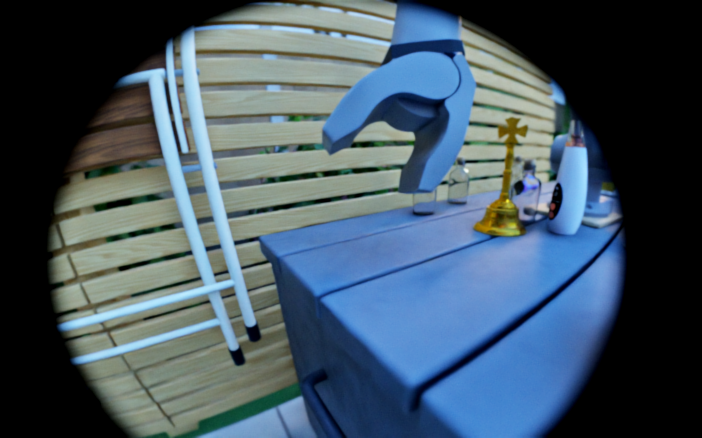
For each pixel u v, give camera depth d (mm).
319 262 268
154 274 411
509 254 251
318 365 319
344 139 210
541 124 835
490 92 649
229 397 580
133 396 456
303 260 276
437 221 388
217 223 378
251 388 606
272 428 593
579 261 221
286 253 303
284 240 351
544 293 179
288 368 634
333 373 269
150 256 400
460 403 104
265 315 548
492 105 674
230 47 346
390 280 218
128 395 454
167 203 387
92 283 364
